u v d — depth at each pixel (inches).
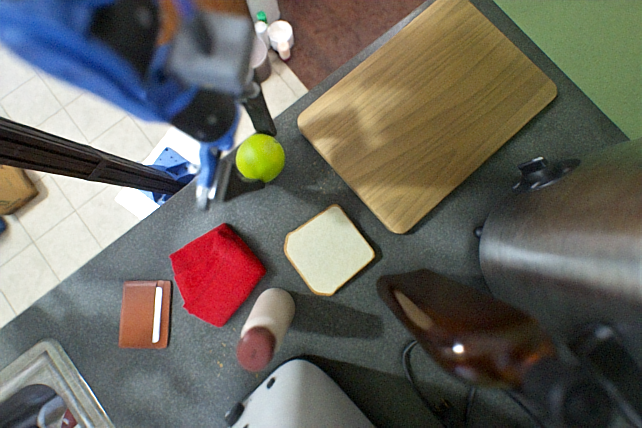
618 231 6.65
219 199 8.13
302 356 11.84
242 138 50.56
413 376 12.00
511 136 12.61
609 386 6.49
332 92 12.83
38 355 12.10
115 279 12.56
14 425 17.22
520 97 12.75
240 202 12.95
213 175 8.00
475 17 13.24
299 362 11.29
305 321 12.30
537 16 13.16
